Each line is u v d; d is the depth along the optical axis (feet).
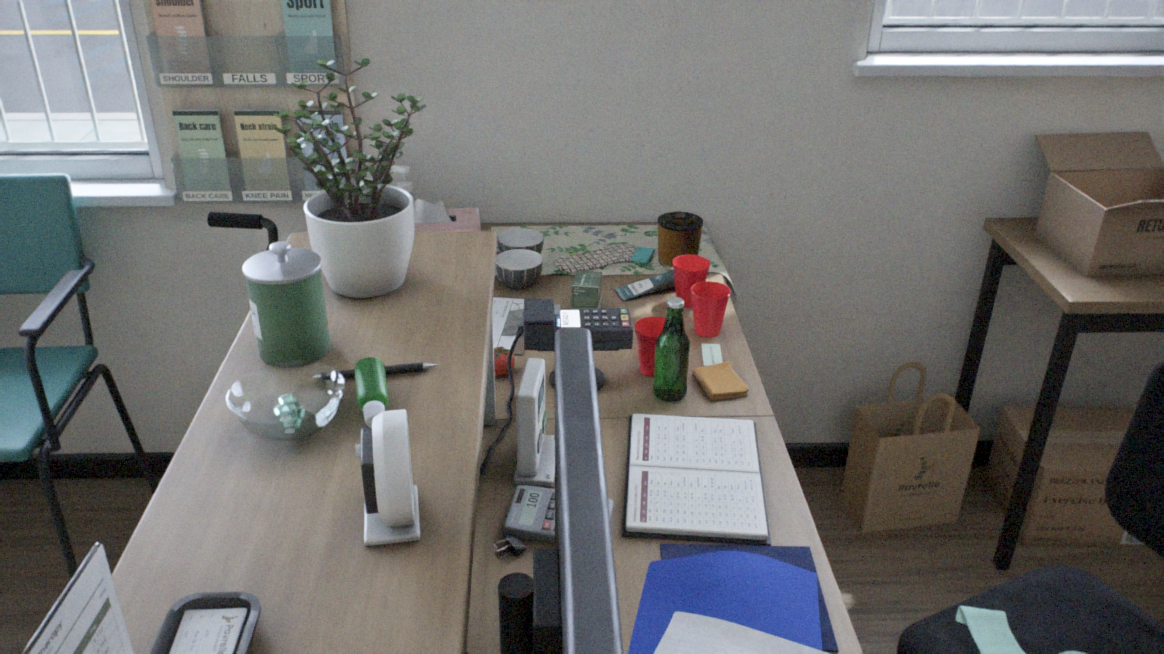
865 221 7.941
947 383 8.726
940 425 8.494
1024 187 7.848
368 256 4.143
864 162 7.698
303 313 3.715
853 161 7.691
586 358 3.371
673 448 5.171
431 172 7.611
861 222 7.944
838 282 8.200
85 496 8.625
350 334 4.027
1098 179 7.432
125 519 8.366
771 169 7.698
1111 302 6.682
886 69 7.215
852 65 7.300
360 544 2.938
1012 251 7.471
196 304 8.086
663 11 7.088
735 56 7.263
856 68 7.216
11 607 7.481
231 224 7.091
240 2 6.912
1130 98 7.525
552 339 5.525
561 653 2.894
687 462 5.067
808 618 4.103
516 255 6.968
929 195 7.852
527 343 5.531
